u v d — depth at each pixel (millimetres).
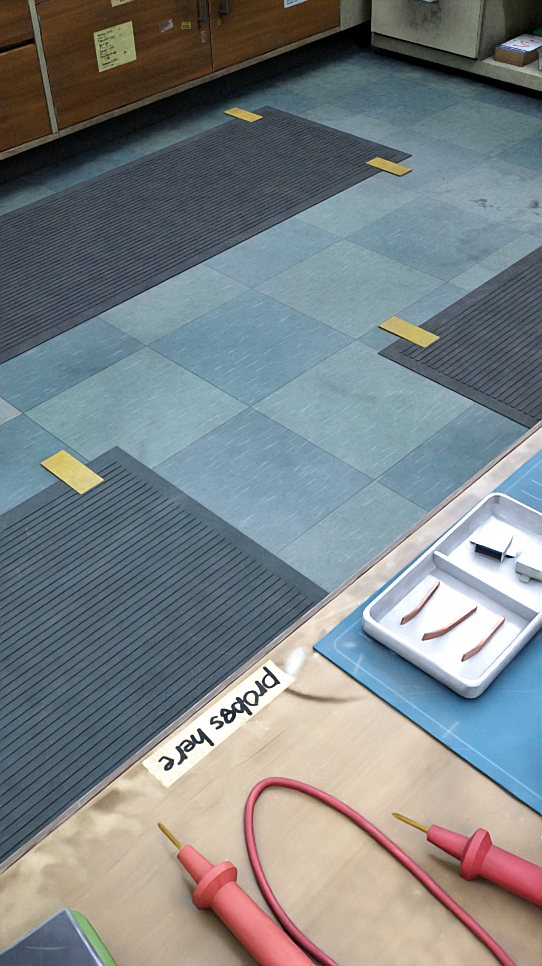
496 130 2729
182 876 355
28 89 2463
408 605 442
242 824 370
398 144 2681
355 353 1931
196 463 1696
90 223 2382
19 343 1995
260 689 415
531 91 2923
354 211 2389
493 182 2483
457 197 2427
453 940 335
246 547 1534
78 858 362
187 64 2790
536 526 474
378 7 3097
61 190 2530
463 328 1977
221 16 2798
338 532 1556
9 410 1830
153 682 1344
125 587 1478
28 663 1377
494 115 2810
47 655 1385
